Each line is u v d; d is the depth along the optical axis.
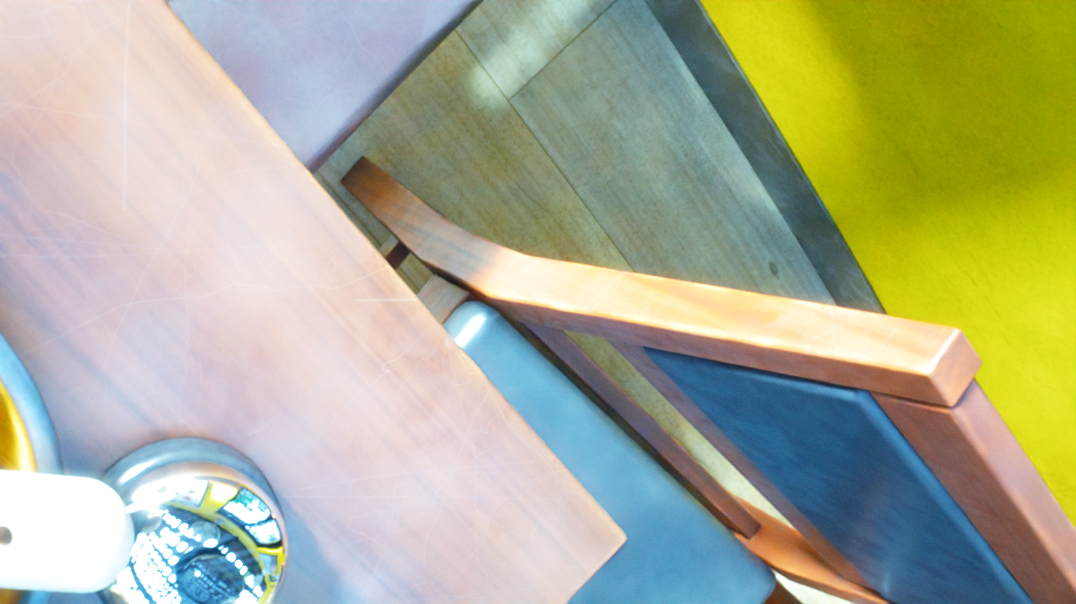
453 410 0.463
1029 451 1.471
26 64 0.360
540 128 1.320
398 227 1.067
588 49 1.326
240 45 0.689
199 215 0.399
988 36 0.942
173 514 0.383
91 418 0.396
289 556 0.443
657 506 1.021
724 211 1.465
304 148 0.722
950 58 1.006
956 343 0.592
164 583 0.384
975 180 1.120
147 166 0.387
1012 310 1.247
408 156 1.255
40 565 0.293
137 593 0.383
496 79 1.282
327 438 0.440
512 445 0.479
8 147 0.363
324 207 0.420
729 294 0.724
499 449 0.477
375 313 0.438
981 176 1.106
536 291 0.861
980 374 1.421
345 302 0.432
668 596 1.052
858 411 0.671
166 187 0.391
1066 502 1.494
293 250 0.418
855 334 0.636
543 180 1.337
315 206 0.418
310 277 0.423
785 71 1.242
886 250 1.373
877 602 1.012
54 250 0.378
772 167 1.423
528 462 0.485
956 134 1.087
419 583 0.473
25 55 0.359
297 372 0.429
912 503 0.747
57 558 0.293
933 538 0.781
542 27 1.293
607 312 0.791
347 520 0.452
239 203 0.405
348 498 0.450
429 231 1.024
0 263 0.370
